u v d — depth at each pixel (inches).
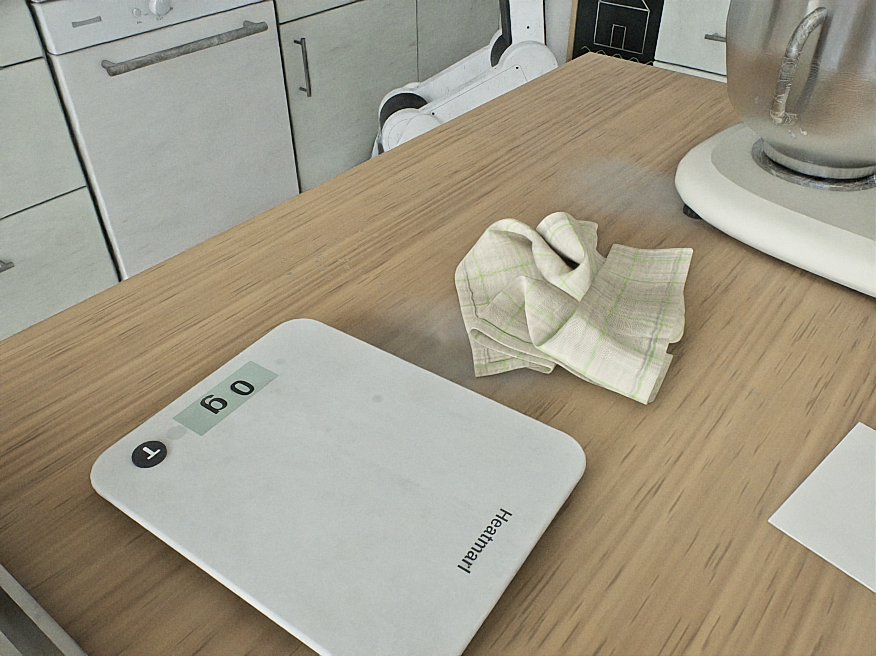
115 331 19.81
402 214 24.82
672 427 16.91
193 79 69.13
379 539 13.68
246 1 70.13
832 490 15.39
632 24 104.00
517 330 18.98
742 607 13.33
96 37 60.47
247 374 17.32
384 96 91.32
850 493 15.32
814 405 17.47
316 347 18.13
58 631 12.26
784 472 15.84
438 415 16.25
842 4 18.75
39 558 14.20
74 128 62.96
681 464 16.03
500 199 25.63
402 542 13.63
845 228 21.22
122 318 20.27
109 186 66.70
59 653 12.04
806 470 15.88
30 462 16.13
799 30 18.68
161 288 21.40
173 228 73.91
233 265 22.36
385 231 23.93
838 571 13.91
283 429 15.93
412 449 15.45
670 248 23.05
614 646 12.76
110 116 64.20
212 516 14.11
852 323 19.98
